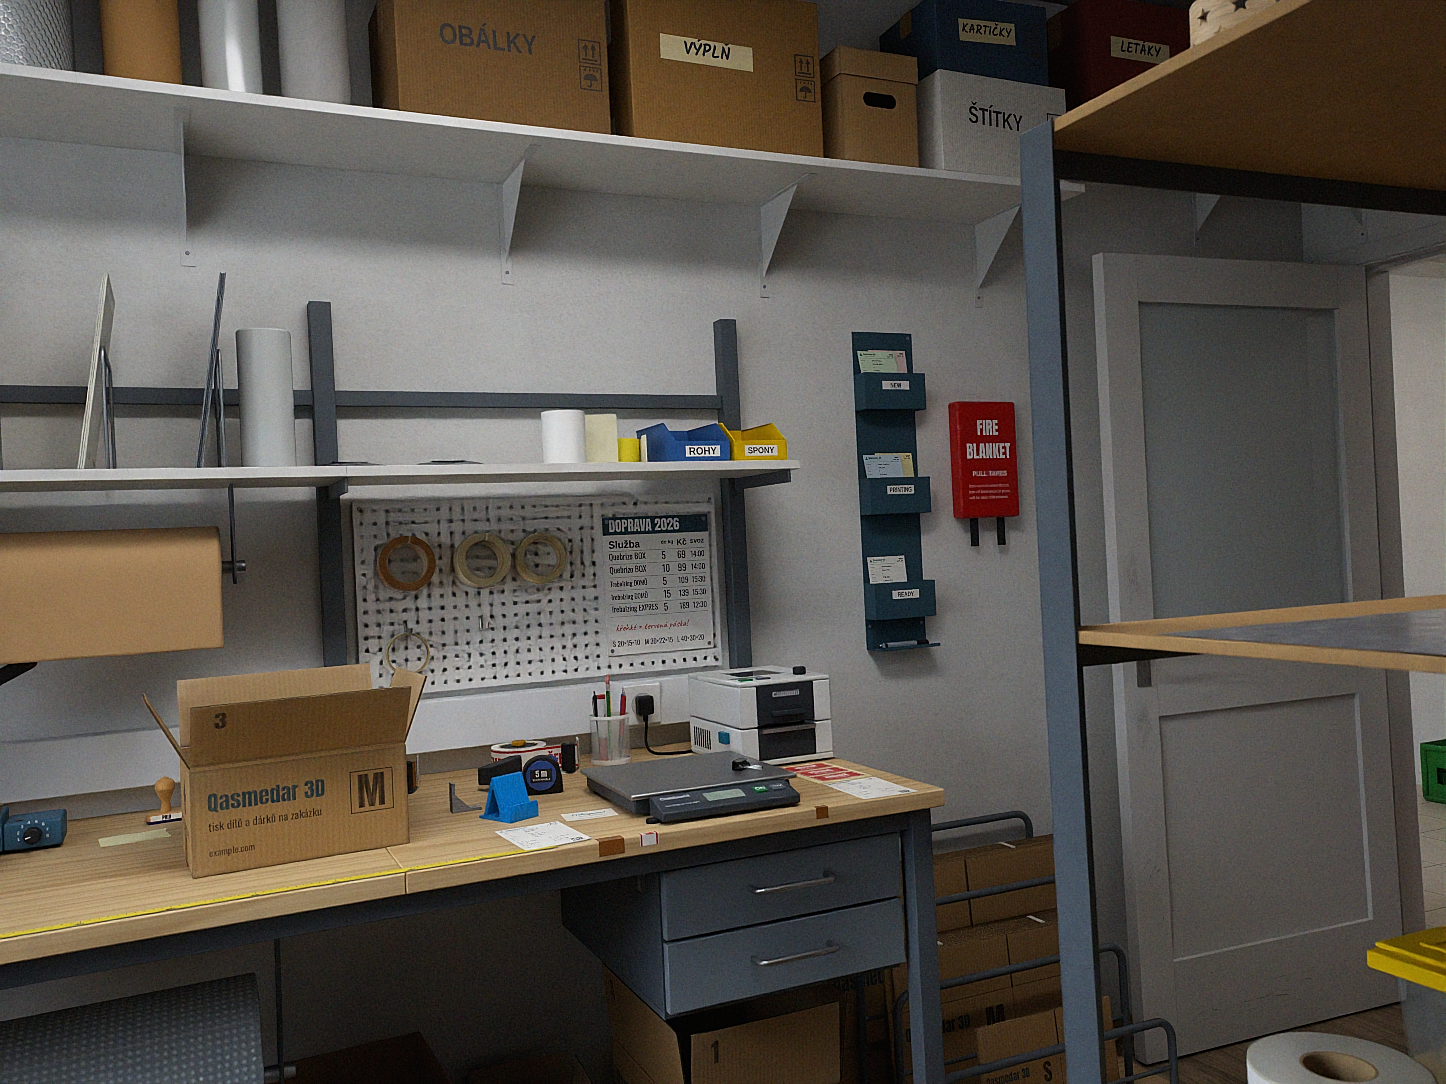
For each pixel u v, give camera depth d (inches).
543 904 98.04
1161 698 117.94
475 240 97.16
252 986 70.53
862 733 111.19
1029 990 104.50
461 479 89.38
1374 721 128.91
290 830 68.29
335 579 90.30
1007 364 119.39
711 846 73.99
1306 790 125.65
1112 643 31.66
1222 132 33.83
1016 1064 94.46
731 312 106.69
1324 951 125.19
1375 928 128.04
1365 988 127.22
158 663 86.67
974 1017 101.83
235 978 71.77
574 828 73.10
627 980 79.99
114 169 86.43
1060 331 32.87
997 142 105.07
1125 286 117.51
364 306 93.35
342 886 63.41
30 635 75.23
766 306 108.18
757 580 107.05
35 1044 64.96
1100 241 124.81
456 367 96.22
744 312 107.23
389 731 70.49
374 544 92.45
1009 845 113.87
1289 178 38.37
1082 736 34.45
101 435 85.57
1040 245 33.46
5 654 74.65
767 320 108.19
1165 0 123.44
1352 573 128.28
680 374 104.44
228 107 79.79
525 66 87.37
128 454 86.24
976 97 104.14
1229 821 121.53
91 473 74.42
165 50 80.38
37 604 75.44
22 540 76.28
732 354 104.78
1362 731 128.19
